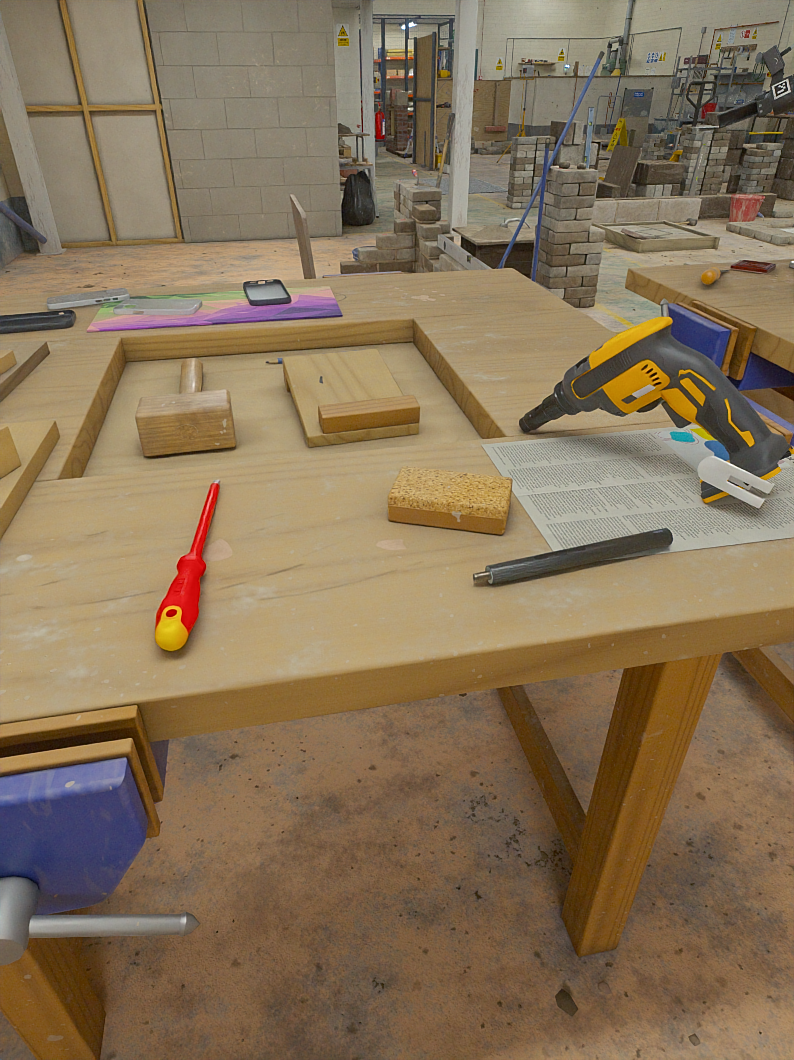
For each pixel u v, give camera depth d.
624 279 4.916
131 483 0.702
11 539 0.616
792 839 1.260
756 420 0.619
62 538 0.617
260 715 0.482
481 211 7.670
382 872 1.213
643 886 1.188
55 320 1.196
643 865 0.964
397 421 0.878
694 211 6.823
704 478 0.633
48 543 0.610
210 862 1.232
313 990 1.055
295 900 1.173
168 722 0.469
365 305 1.271
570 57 18.053
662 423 0.816
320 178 6.147
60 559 0.589
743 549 0.593
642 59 16.340
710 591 0.544
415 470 0.660
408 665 0.484
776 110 1.284
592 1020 1.018
